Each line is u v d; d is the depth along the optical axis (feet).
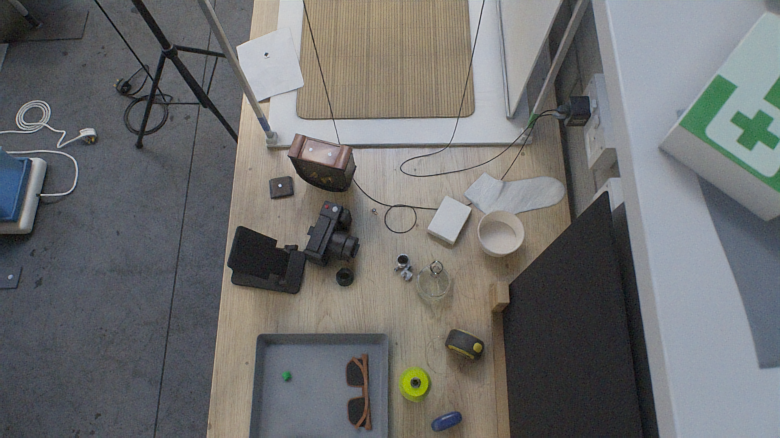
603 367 1.876
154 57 7.425
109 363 6.014
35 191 6.583
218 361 3.507
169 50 5.357
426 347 3.507
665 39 1.087
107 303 6.251
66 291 6.312
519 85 3.722
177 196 6.696
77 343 6.099
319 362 3.478
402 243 3.753
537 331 2.699
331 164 3.467
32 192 6.544
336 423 3.348
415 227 3.791
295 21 4.380
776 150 0.901
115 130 7.043
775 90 0.941
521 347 3.012
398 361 3.481
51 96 7.252
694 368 0.867
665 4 1.117
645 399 1.794
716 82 0.949
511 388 3.239
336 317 3.588
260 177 3.952
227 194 6.689
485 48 4.246
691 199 0.967
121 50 7.482
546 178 3.887
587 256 2.038
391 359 3.487
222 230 6.528
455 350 3.383
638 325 1.853
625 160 1.032
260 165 3.985
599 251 1.923
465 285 3.641
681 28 1.095
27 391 5.926
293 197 3.891
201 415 5.804
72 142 6.998
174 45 5.483
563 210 3.808
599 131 3.017
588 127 3.199
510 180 3.896
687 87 1.047
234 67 3.122
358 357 3.483
